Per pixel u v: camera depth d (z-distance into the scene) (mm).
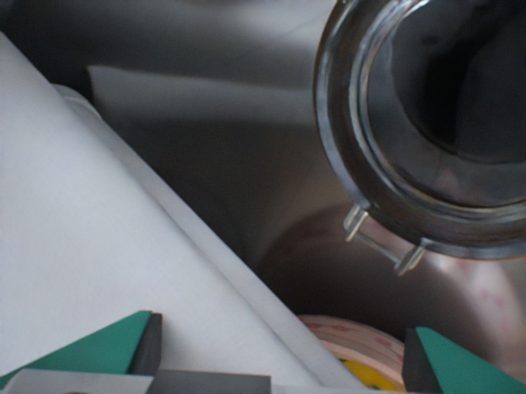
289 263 290
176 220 214
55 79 296
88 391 99
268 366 154
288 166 278
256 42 268
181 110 284
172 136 289
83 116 263
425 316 280
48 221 195
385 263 278
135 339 151
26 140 206
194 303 166
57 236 192
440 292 276
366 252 279
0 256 215
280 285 294
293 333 179
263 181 283
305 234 284
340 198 276
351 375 170
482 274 269
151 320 162
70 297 191
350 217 226
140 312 165
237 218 291
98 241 183
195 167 290
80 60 291
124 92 289
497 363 277
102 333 153
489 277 269
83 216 188
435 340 160
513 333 272
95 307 183
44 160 201
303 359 172
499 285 268
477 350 278
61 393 99
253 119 277
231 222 292
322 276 287
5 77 222
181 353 164
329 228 281
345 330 246
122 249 179
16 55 235
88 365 139
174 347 166
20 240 205
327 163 274
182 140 288
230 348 159
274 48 267
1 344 214
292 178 279
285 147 277
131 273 176
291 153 277
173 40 277
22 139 207
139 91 287
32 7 290
